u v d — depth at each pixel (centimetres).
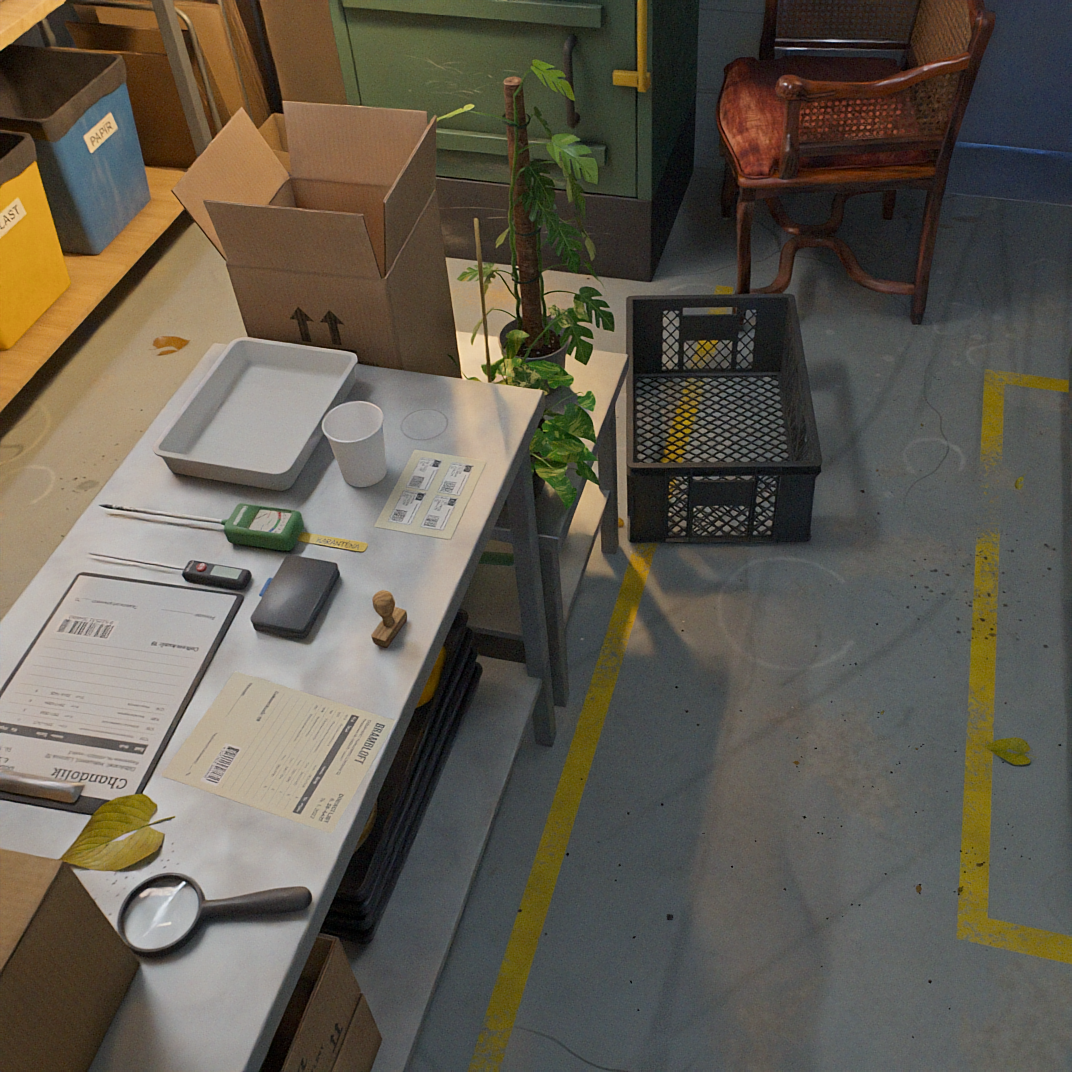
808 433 257.0
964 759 225.1
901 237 347.2
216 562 149.7
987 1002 193.5
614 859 212.9
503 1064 188.9
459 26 294.5
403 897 185.4
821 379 303.7
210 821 124.3
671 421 294.1
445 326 200.4
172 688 135.9
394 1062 168.1
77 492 282.5
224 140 178.3
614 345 315.8
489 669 215.5
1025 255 339.2
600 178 315.0
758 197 287.8
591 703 236.3
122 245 319.4
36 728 132.6
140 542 152.5
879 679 238.4
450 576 147.0
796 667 241.1
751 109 298.0
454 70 303.3
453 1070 188.4
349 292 173.5
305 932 115.7
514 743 204.4
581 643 246.9
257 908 115.9
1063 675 237.9
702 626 249.1
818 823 216.7
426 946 179.8
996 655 241.8
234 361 174.0
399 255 174.7
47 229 292.9
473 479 158.7
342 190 190.5
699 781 223.4
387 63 306.6
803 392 264.1
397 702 134.1
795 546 264.0
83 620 143.3
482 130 313.6
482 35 294.6
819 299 327.4
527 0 284.1
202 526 154.2
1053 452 282.6
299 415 168.3
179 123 351.3
